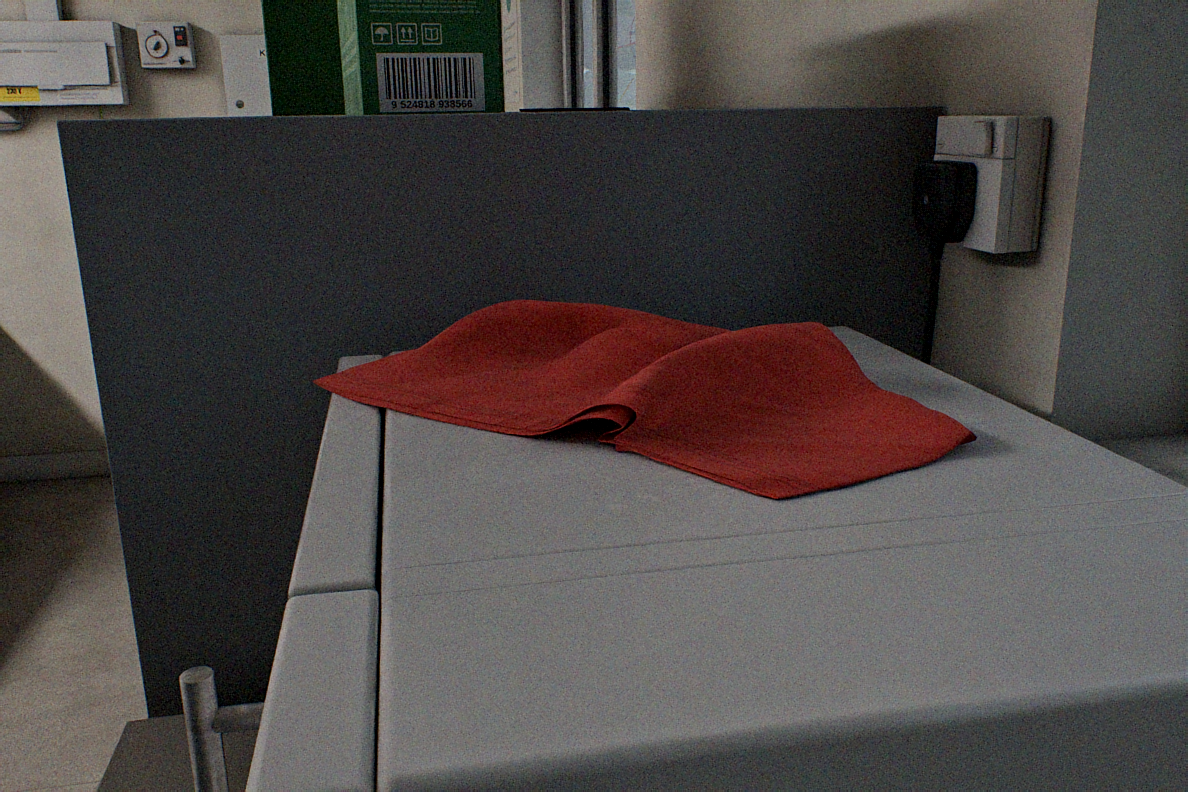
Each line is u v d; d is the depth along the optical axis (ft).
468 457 1.512
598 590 1.087
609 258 2.444
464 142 2.309
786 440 1.523
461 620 1.028
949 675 0.915
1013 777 0.893
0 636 8.841
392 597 1.084
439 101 2.419
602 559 1.161
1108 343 2.160
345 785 0.788
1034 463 1.449
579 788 0.811
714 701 0.880
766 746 0.836
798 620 1.017
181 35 11.464
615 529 1.244
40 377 12.359
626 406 1.538
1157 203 2.094
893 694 0.886
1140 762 0.916
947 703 0.874
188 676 1.207
